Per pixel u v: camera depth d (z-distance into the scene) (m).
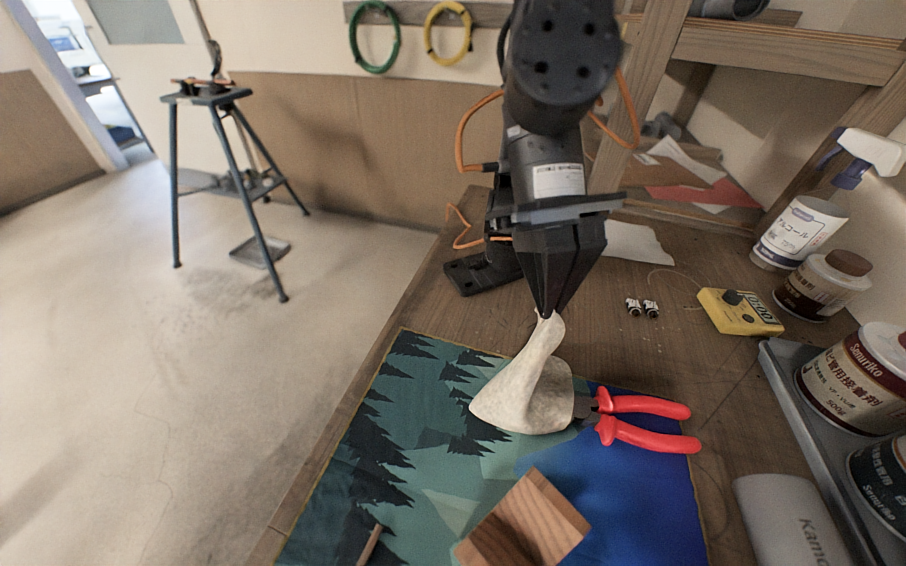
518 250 0.285
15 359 1.266
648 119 1.259
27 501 0.887
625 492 0.274
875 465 0.256
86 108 2.441
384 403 0.337
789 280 0.448
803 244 0.467
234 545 0.848
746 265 0.535
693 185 0.735
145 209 2.262
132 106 2.106
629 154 0.596
